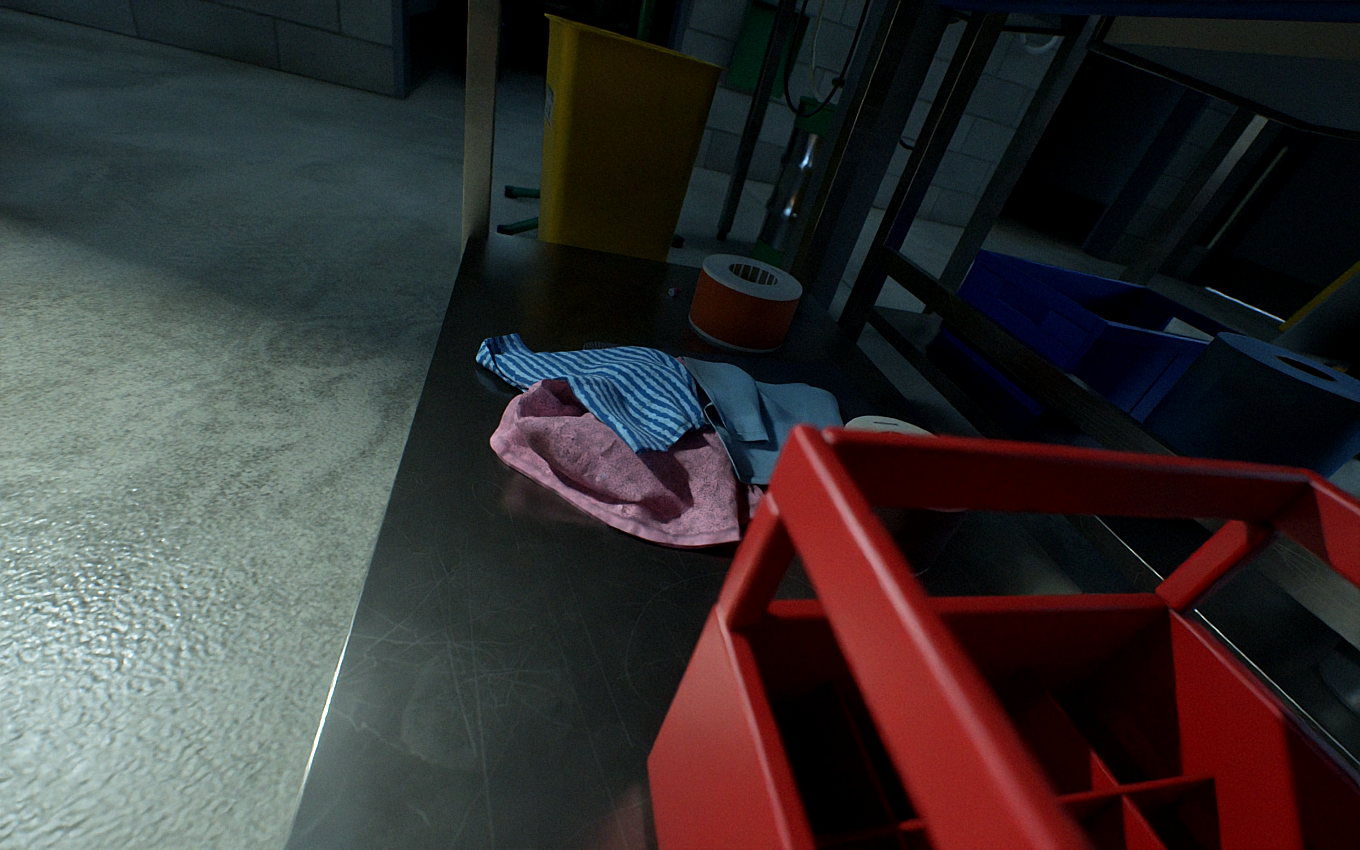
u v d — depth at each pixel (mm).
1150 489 236
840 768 266
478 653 354
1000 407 880
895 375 1396
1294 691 511
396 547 403
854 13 2818
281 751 455
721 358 771
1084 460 217
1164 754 309
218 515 616
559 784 306
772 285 808
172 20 2336
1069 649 317
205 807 416
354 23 2457
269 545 602
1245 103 985
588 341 726
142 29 2334
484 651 356
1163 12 617
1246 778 275
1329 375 705
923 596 133
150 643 496
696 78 1051
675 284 971
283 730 467
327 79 2552
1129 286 1111
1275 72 742
